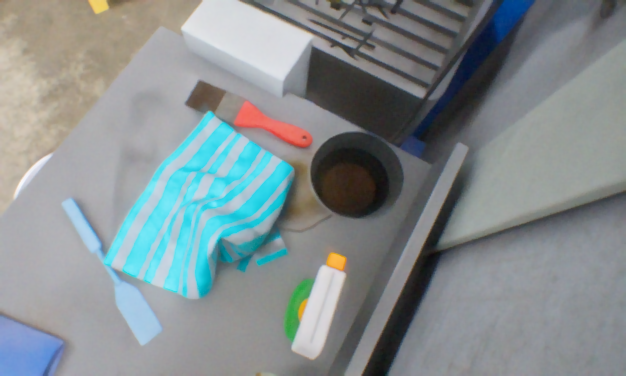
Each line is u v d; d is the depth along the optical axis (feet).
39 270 1.958
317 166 1.927
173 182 2.031
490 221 1.352
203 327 1.860
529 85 1.995
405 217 2.022
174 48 2.385
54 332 1.861
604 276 0.820
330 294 1.207
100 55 5.393
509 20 2.460
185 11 5.621
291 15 2.956
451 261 1.704
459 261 1.618
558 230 1.067
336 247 1.976
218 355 1.819
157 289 1.920
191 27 2.197
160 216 2.022
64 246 1.996
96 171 2.128
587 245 0.922
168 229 2.000
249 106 2.194
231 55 2.142
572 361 0.779
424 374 1.366
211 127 2.139
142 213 2.009
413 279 2.093
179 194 2.032
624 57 1.084
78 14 5.630
